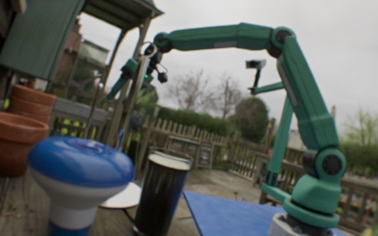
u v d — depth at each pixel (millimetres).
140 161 2726
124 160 218
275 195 590
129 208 339
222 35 502
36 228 199
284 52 460
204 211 507
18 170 292
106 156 201
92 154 190
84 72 18151
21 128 273
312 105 431
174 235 292
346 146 8644
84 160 174
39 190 286
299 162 4322
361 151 8221
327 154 408
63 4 615
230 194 3337
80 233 197
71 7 635
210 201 600
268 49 513
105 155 203
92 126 2713
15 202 228
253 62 922
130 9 2653
